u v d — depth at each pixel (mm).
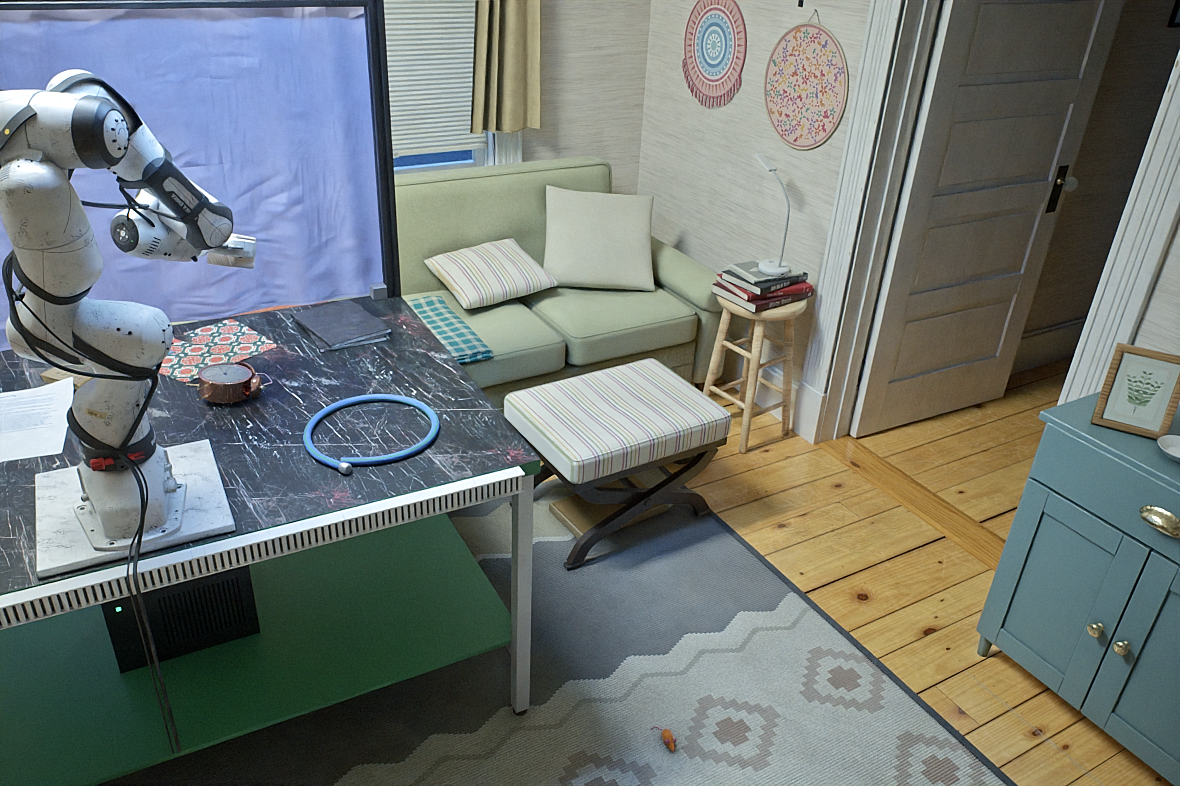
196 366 2132
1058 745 2214
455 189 3395
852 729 2223
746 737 2188
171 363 2140
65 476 1701
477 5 3323
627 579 2670
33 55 1942
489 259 3330
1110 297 2283
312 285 2458
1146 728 2053
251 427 1913
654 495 2750
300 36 2174
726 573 2716
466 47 3442
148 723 1874
